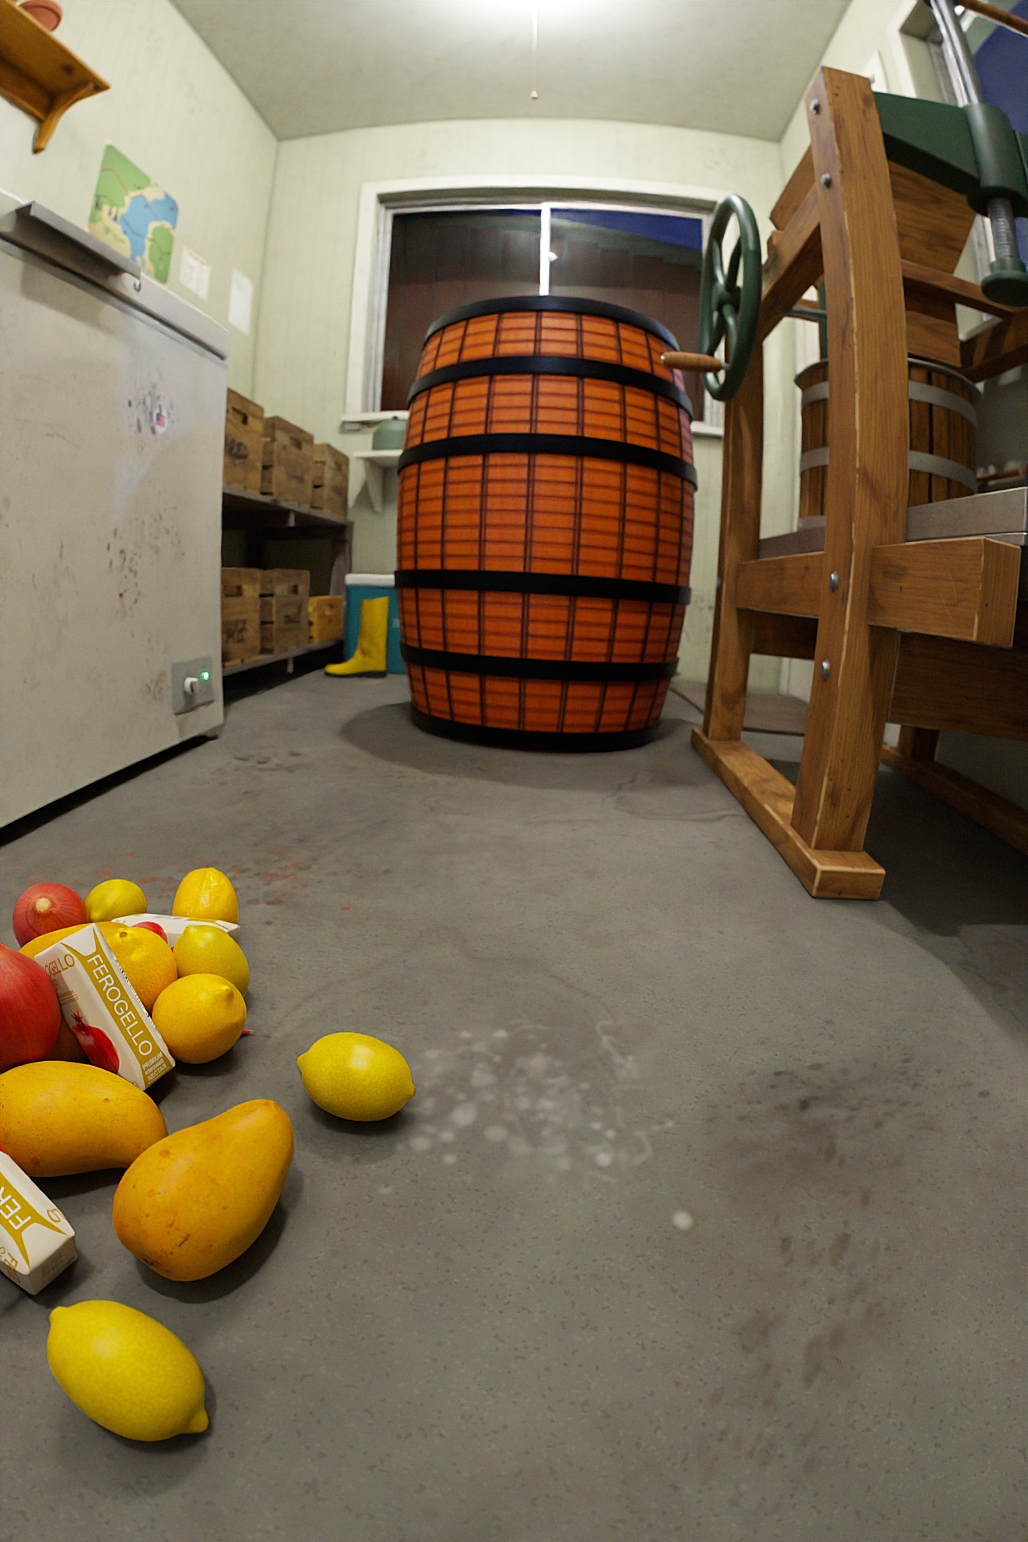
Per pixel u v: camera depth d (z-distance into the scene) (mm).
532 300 1063
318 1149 361
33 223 549
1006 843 893
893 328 558
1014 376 887
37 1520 122
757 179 1884
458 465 1173
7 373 607
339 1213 316
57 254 613
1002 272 511
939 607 506
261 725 1477
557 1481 175
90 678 900
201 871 573
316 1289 267
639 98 1698
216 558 1239
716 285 956
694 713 1859
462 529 1199
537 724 1297
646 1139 376
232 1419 193
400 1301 265
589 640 1223
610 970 570
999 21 345
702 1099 409
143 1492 150
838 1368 209
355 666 2237
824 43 1121
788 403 2184
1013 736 670
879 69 920
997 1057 414
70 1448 160
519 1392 218
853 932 630
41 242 577
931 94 818
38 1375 189
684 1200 326
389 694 1927
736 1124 383
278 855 784
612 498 1139
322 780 1085
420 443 1228
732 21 1144
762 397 1118
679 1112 398
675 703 2013
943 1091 388
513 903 691
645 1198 330
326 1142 367
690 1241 298
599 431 1104
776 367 2147
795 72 1325
